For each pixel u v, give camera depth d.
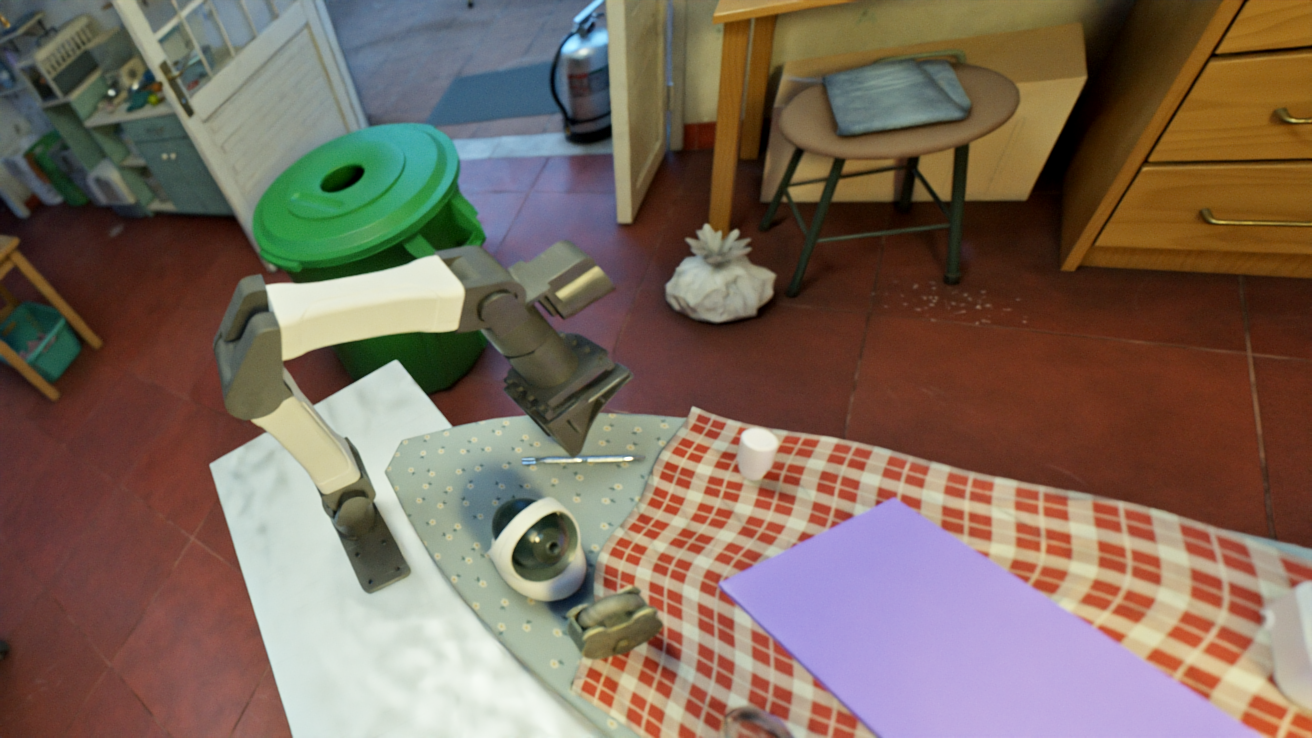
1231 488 0.930
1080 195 1.215
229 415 2.170
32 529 2.290
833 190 1.272
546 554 0.536
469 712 0.607
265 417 0.600
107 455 2.366
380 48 3.723
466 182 2.395
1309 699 0.352
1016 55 1.255
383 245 1.341
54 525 2.243
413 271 0.548
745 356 1.420
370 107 3.253
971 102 1.110
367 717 0.649
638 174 1.833
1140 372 1.067
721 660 0.499
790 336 1.400
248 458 0.986
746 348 1.431
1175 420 1.007
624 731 0.501
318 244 1.417
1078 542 0.446
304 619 0.757
